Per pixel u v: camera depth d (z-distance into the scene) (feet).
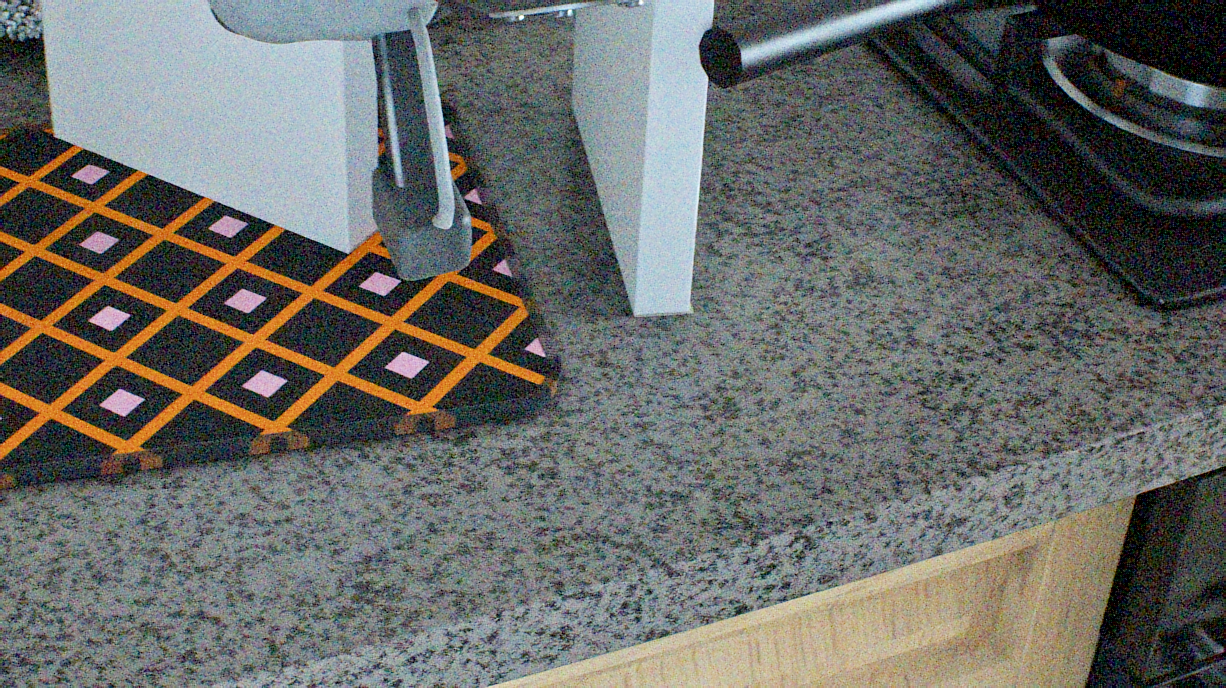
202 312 2.270
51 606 1.912
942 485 2.116
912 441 2.171
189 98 2.380
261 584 1.954
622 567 1.999
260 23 1.579
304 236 2.397
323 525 2.026
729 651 2.313
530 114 2.667
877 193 2.555
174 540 1.996
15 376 2.164
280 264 2.350
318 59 2.239
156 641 1.885
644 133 2.192
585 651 2.022
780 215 2.505
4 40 2.780
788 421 2.189
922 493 2.105
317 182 2.337
